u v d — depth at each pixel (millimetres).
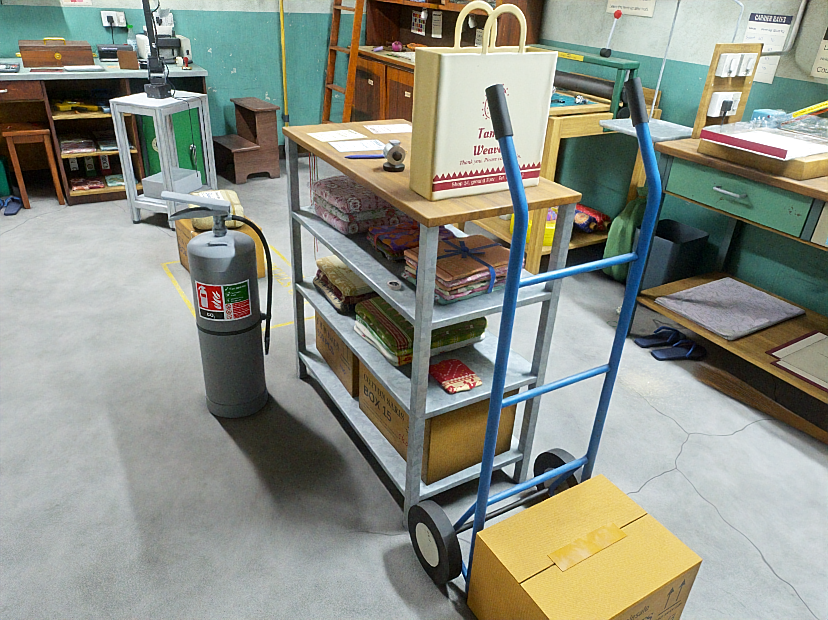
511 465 1969
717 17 2714
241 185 4301
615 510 1483
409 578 1585
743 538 1759
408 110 4286
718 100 2334
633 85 1216
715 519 1815
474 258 1561
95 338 2499
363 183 1495
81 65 3654
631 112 1229
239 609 1487
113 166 4269
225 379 2033
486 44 1258
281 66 4625
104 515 1716
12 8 3703
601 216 3287
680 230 3000
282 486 1841
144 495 1785
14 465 1866
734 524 1803
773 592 1608
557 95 3056
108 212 3721
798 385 2108
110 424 2047
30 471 1848
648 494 1889
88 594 1504
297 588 1544
